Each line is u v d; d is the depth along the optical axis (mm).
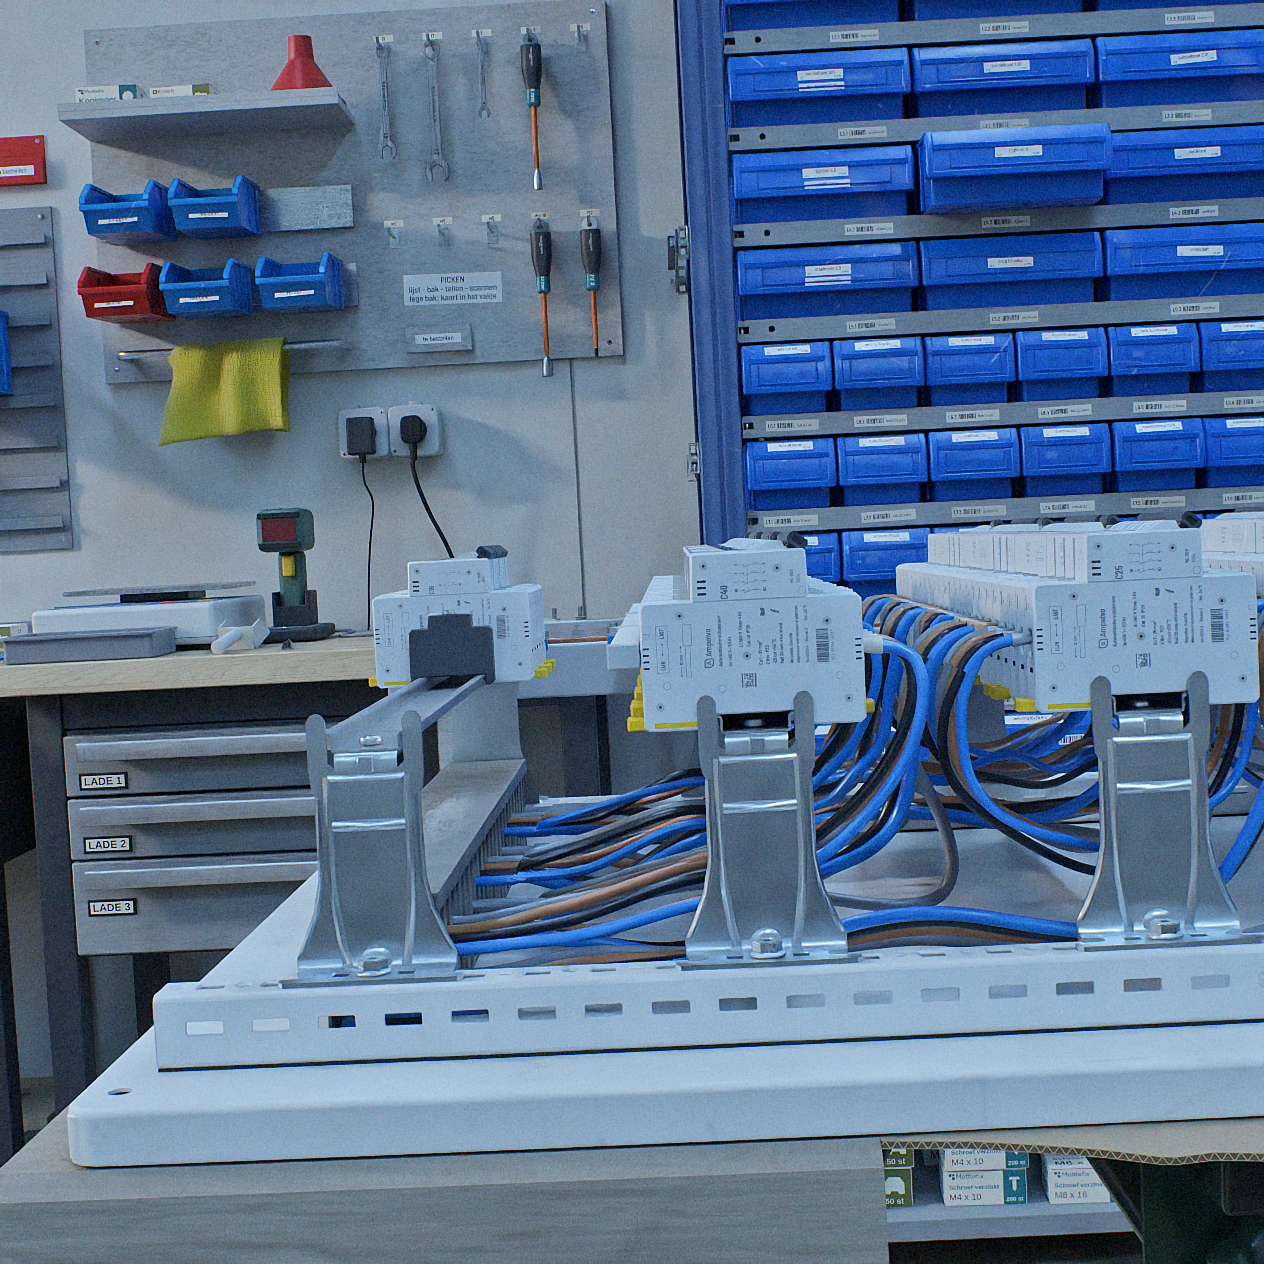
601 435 2828
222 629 2421
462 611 994
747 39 2348
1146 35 2337
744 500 2377
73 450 2846
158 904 2385
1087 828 915
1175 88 2349
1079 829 914
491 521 2838
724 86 2349
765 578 699
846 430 2372
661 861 912
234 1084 669
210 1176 644
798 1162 636
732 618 701
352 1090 654
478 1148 643
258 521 2557
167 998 687
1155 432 2347
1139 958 678
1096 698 697
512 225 2799
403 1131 644
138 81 2799
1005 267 2349
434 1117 643
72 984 2403
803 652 701
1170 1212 725
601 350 2807
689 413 2823
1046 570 769
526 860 879
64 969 2402
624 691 1171
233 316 2796
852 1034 682
